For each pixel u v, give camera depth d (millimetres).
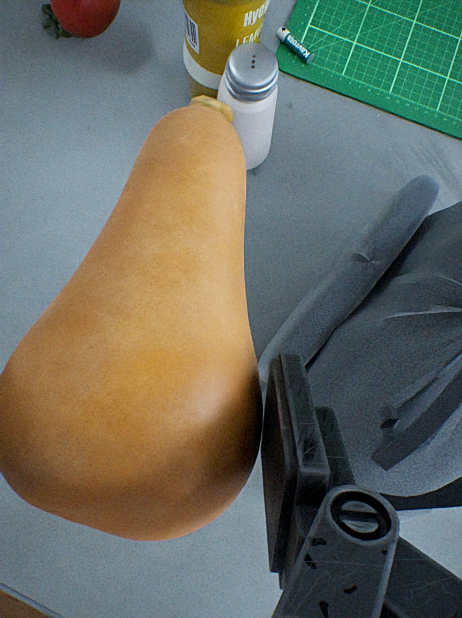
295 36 466
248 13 331
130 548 367
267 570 370
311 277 421
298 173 440
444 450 241
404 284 297
